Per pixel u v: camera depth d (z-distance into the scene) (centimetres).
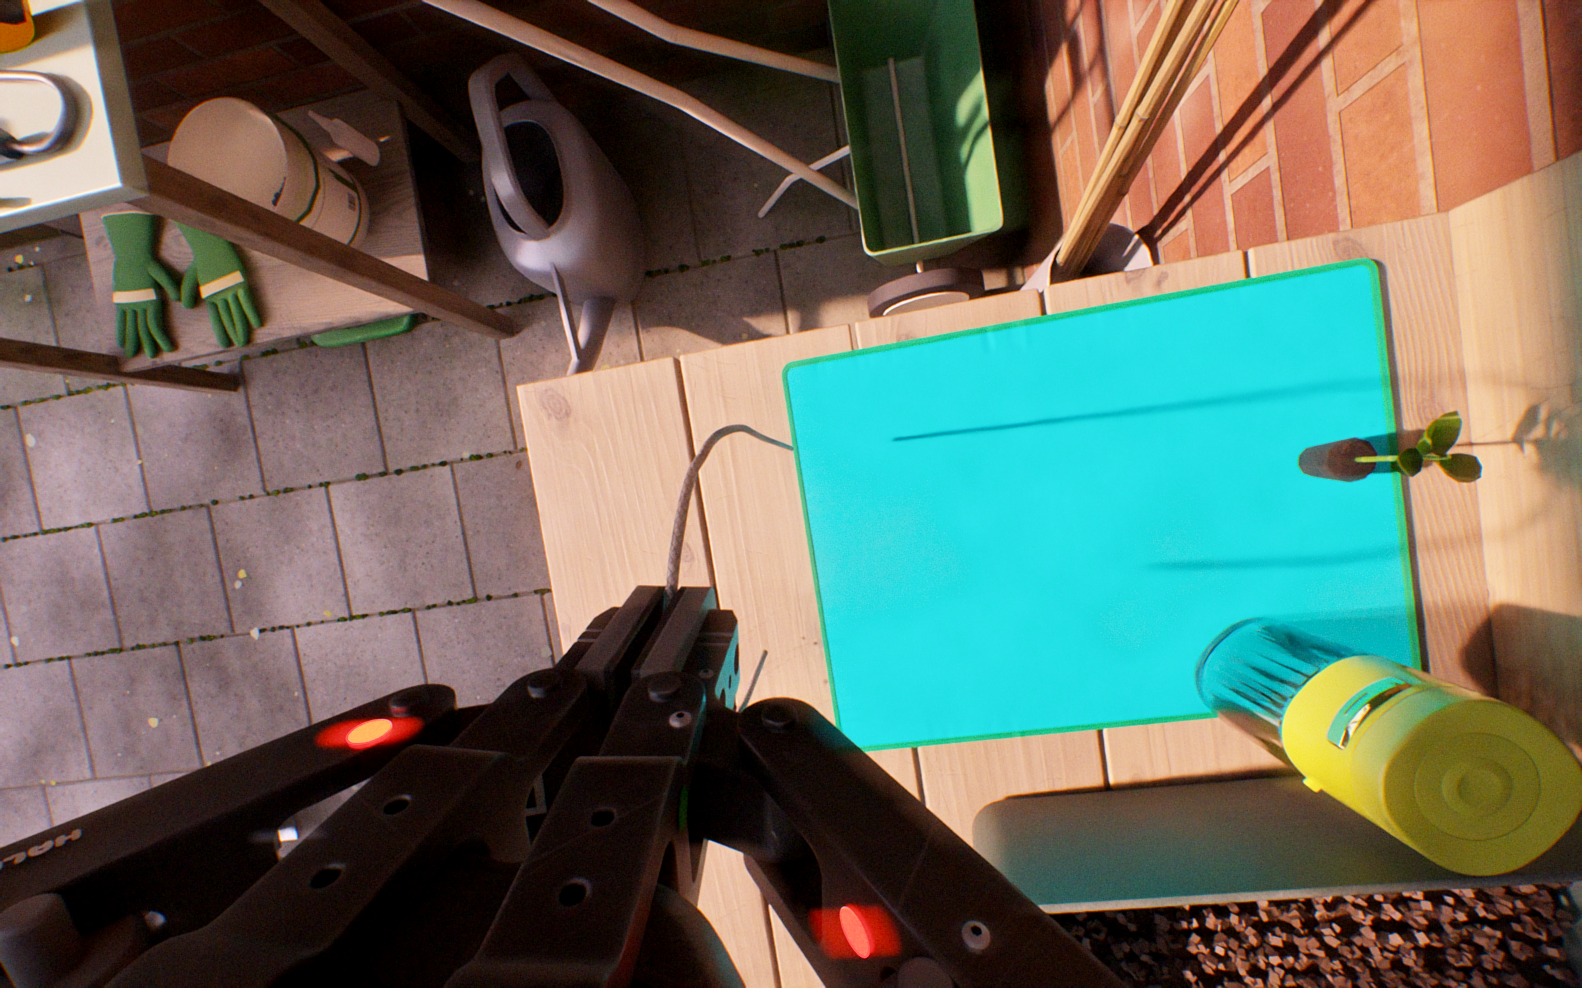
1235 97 52.0
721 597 39.7
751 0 103.9
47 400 144.3
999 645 37.4
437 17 98.1
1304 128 45.2
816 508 38.2
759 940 41.0
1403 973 30.8
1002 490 36.8
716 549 39.6
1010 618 37.2
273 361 136.3
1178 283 35.3
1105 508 36.2
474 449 131.9
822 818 7.1
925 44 104.8
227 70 102.1
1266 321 34.5
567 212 99.5
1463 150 34.4
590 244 102.0
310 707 140.9
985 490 36.9
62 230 123.9
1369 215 40.9
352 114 107.3
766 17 108.2
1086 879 28.1
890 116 108.7
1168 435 35.5
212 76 102.9
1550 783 22.6
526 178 116.4
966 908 6.0
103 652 146.6
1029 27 95.8
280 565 139.4
